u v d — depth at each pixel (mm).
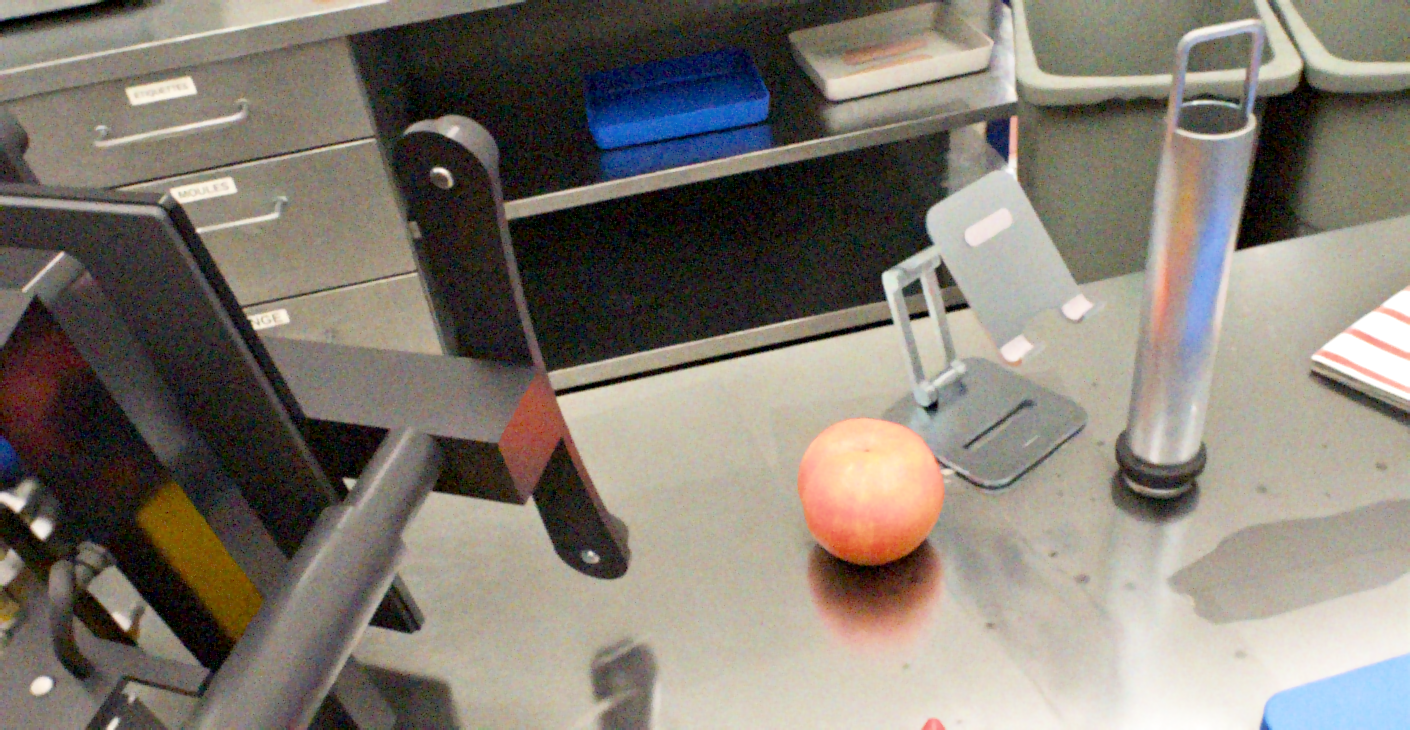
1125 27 1650
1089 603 655
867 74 2040
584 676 660
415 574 741
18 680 466
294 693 447
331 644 463
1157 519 698
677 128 2020
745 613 681
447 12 1680
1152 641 630
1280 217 1396
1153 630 635
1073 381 808
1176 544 681
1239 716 587
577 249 2458
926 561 695
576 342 2188
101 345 430
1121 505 711
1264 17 1289
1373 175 1244
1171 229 610
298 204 1825
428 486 525
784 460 781
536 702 649
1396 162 1230
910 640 651
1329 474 709
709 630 674
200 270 481
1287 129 1337
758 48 2304
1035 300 701
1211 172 582
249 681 441
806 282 2249
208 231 1775
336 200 1833
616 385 870
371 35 1973
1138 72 1682
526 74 2349
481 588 724
